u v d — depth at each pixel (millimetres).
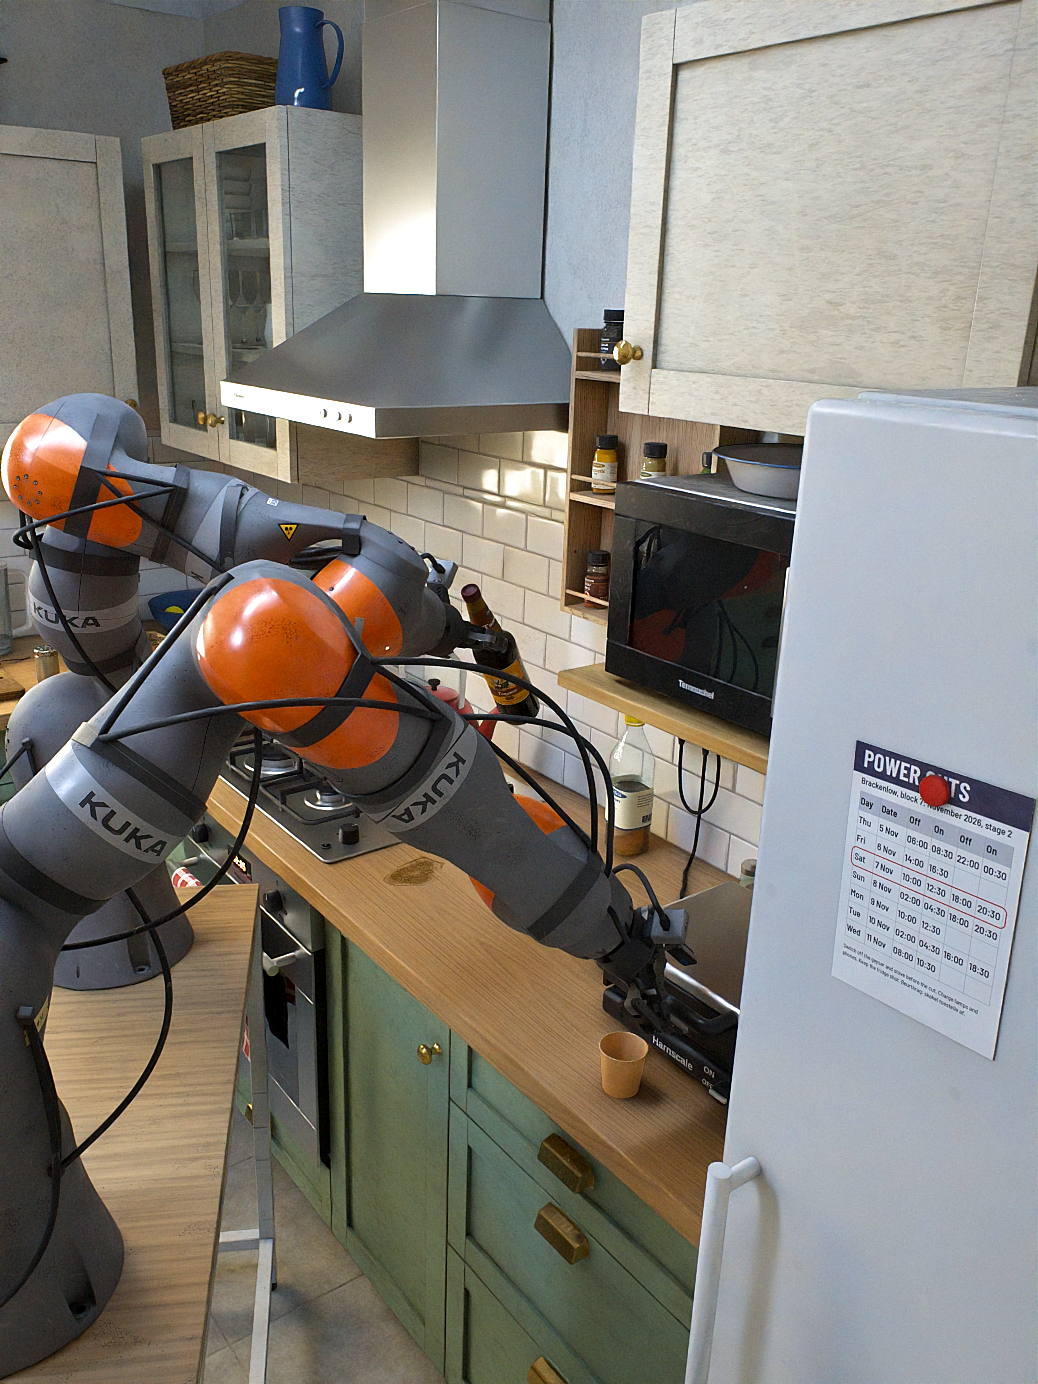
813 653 920
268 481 3215
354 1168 2119
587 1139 1391
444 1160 1804
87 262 2765
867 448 846
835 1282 1022
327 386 1955
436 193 1946
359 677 989
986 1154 870
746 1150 1087
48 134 2632
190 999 1637
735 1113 1091
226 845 2271
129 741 998
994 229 1106
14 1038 985
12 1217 1055
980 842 825
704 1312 1088
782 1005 1016
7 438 2761
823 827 943
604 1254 1486
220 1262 2291
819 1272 1037
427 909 1859
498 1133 1653
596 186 1983
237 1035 1562
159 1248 1210
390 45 1977
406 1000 1831
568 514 2053
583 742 1180
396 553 1387
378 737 1027
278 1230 2374
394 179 2038
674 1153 1342
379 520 2762
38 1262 1043
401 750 1054
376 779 1061
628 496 1498
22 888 1047
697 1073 1442
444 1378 2061
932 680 836
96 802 982
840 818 927
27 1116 1028
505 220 2042
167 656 1051
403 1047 1869
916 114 1158
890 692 867
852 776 910
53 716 1555
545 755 2383
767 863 1000
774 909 1003
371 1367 2077
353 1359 2092
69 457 1315
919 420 810
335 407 1894
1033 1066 824
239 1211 2420
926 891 870
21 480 1315
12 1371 1062
